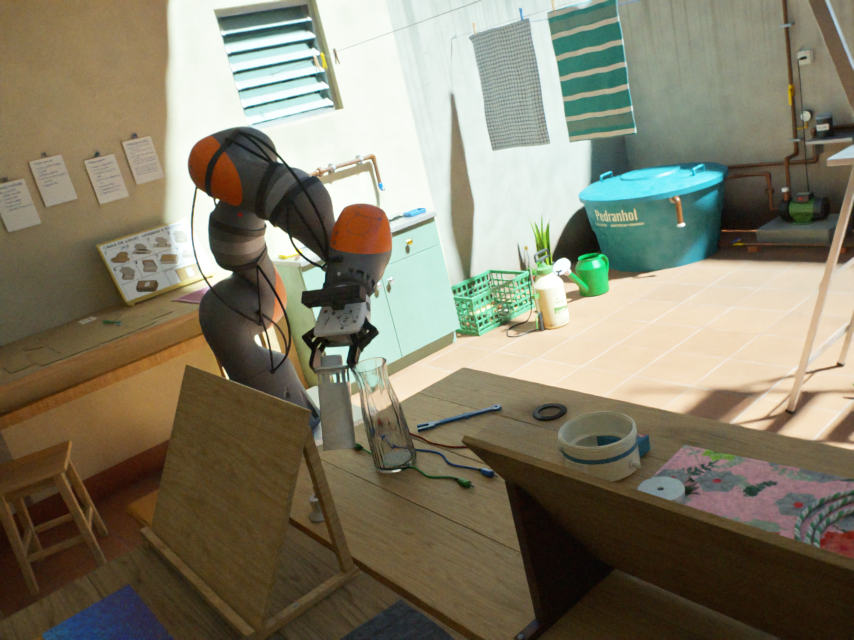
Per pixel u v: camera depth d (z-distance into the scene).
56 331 3.080
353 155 4.091
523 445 1.313
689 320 3.798
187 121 3.493
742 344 3.371
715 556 0.629
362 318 1.372
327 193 1.569
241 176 1.544
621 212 4.626
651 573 0.834
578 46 3.779
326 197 1.562
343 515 1.231
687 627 0.824
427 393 1.642
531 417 1.410
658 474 1.120
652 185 4.581
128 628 1.065
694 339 3.555
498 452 0.745
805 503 0.972
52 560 2.976
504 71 4.225
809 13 4.282
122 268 3.256
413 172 4.363
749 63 4.658
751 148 4.857
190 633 1.026
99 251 3.237
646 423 1.282
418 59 4.303
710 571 0.682
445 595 0.976
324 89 4.048
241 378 1.886
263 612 0.959
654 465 1.151
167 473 1.286
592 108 3.857
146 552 1.268
